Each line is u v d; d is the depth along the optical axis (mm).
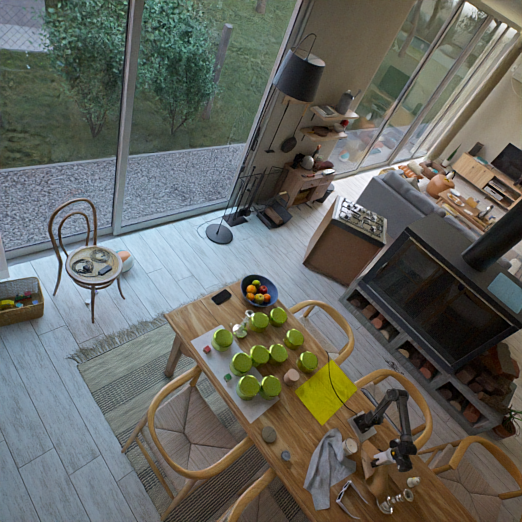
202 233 4063
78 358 2662
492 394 3358
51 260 3134
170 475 1988
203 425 2237
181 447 2113
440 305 3275
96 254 2792
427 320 3412
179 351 2507
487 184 8337
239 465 2559
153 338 2978
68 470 2198
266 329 2505
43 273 3023
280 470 1907
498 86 7822
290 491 1866
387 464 1972
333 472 1999
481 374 3305
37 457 2187
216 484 2428
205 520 2273
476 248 3112
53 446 2251
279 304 2708
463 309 3139
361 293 3865
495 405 3283
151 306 3185
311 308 3011
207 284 3586
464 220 6643
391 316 3667
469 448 3389
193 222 4133
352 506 1916
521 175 7800
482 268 3145
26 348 2579
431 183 7113
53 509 2054
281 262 4216
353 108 4776
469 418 3472
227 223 4327
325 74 3857
